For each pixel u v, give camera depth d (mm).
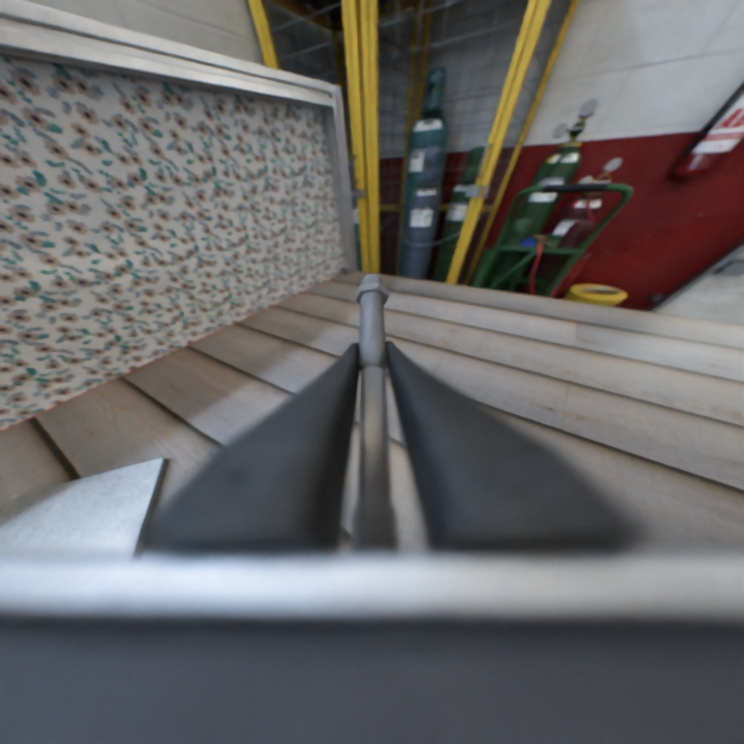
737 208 1053
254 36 947
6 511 300
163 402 453
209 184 478
